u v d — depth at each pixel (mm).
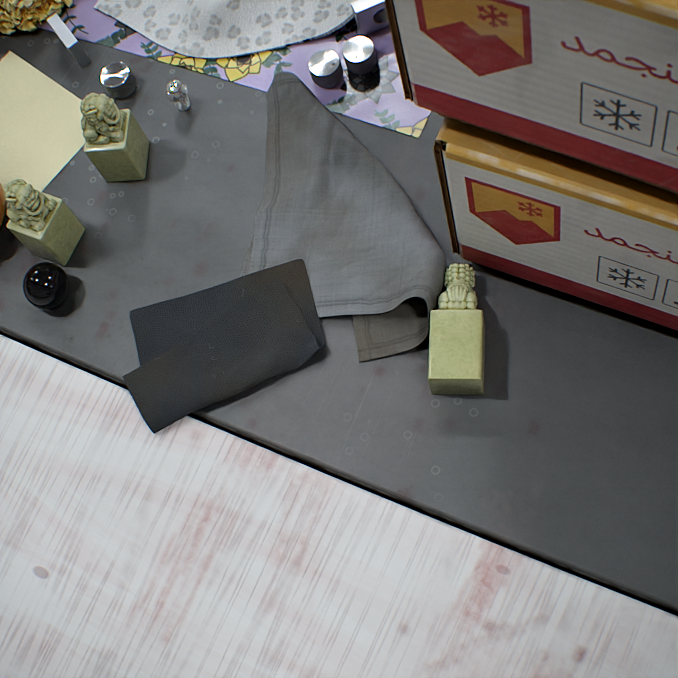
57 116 902
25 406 816
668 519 709
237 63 888
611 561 706
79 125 894
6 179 889
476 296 785
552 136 589
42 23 940
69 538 775
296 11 890
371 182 821
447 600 716
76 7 940
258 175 849
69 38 888
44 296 814
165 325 817
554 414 746
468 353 736
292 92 854
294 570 740
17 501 791
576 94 541
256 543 751
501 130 609
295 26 887
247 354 794
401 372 775
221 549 754
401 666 706
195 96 884
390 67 861
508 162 627
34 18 924
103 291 837
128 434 794
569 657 690
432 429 757
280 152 848
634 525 712
